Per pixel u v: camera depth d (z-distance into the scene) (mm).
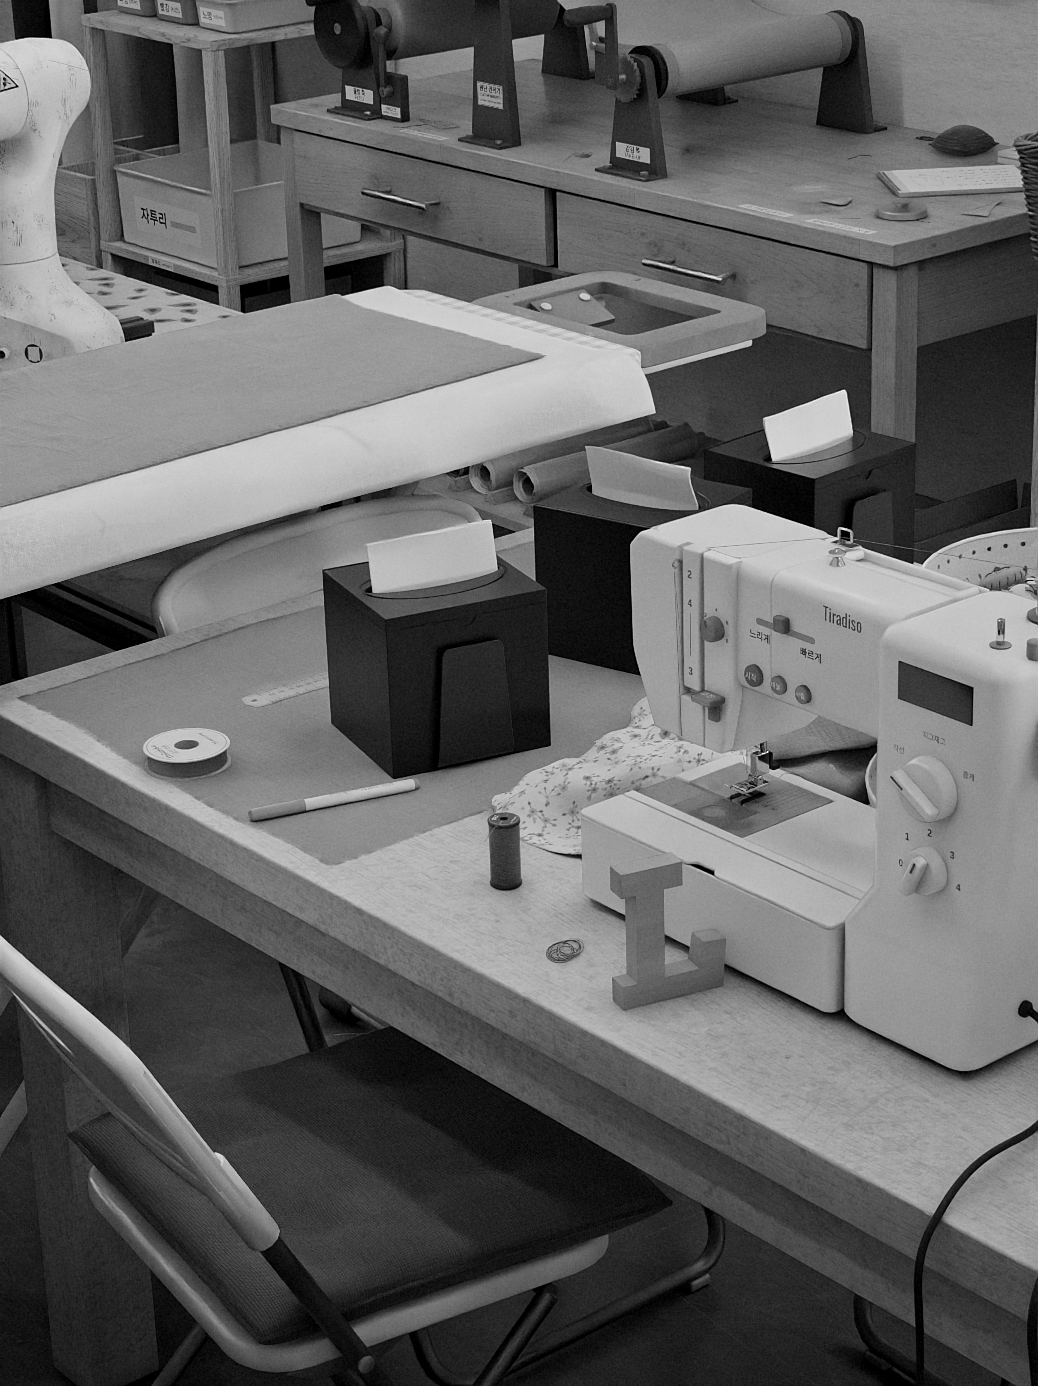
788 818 2291
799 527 2247
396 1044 2650
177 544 2840
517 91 5134
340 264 6078
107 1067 2119
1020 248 4238
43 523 2765
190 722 2709
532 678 2603
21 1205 3360
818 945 2134
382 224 4963
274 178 6047
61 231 6050
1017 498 4649
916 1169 1962
